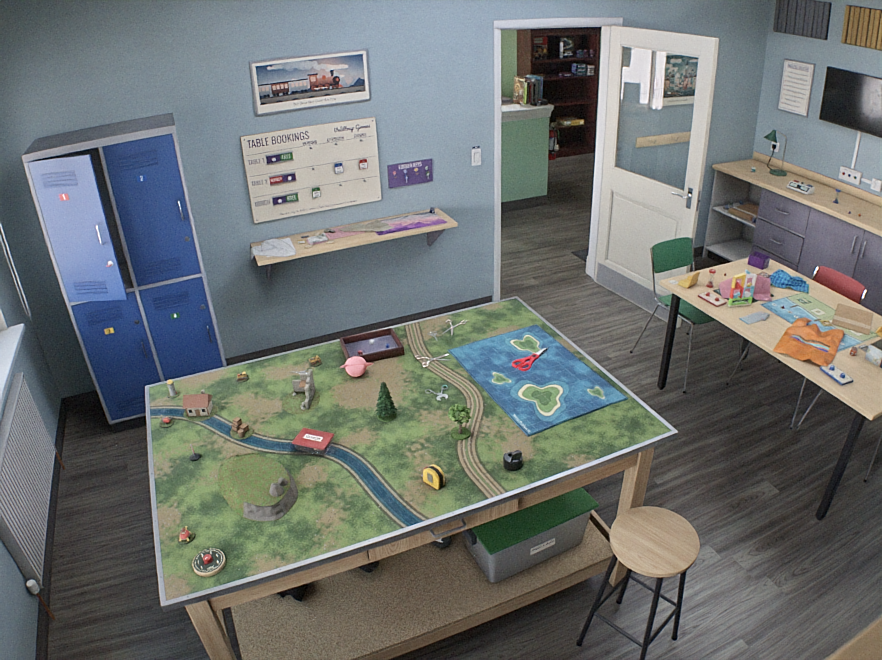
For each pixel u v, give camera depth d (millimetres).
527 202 6996
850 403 2605
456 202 4526
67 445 3713
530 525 2476
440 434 2337
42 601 2533
